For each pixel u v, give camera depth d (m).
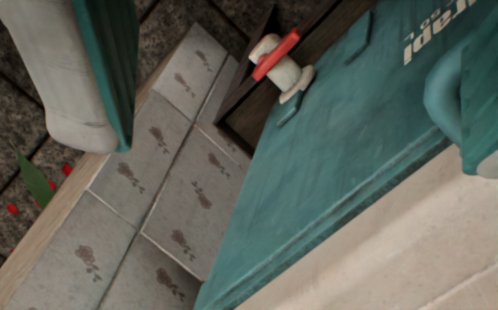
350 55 0.577
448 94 0.299
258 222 0.491
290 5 0.958
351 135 0.456
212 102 0.897
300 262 0.382
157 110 0.797
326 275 0.350
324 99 0.569
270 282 0.402
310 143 0.518
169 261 0.673
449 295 0.334
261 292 0.399
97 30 0.094
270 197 0.508
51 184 1.187
